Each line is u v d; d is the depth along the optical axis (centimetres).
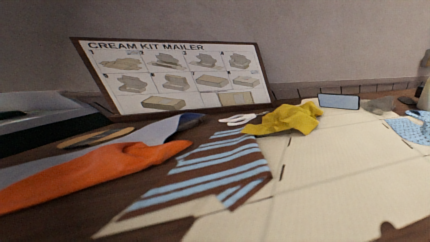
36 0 28.2
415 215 13.9
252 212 14.3
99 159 20.0
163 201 15.4
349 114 40.6
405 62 66.1
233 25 39.5
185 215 14.0
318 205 14.9
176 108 39.9
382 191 16.5
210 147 24.9
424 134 27.8
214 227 13.0
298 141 27.0
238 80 43.3
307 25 44.8
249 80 44.2
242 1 37.0
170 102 39.2
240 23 39.7
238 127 33.3
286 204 15.0
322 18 44.8
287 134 29.6
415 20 54.4
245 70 43.4
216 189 16.7
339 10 44.8
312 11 42.8
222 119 38.1
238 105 43.4
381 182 17.7
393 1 47.7
